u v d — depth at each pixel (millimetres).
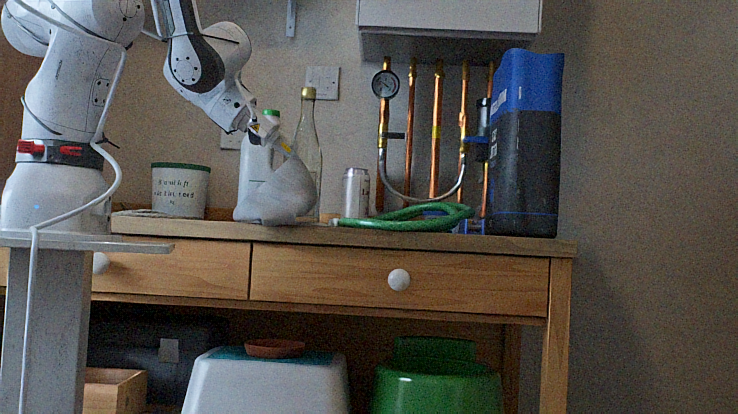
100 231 1062
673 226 1797
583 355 1788
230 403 1348
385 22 1541
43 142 1005
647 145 1809
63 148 1005
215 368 1362
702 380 1777
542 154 1342
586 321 1792
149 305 1804
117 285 1325
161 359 1572
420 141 1828
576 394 1784
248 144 1579
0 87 1582
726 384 1774
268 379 1356
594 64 1824
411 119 1753
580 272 1799
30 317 868
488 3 1537
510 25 1533
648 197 1803
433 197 1739
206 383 1357
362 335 1784
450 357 1580
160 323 1589
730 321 1782
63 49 1010
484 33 1576
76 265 1025
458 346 1573
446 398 1329
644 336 1786
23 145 994
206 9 1862
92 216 1018
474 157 1821
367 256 1314
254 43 1853
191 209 1688
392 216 1525
